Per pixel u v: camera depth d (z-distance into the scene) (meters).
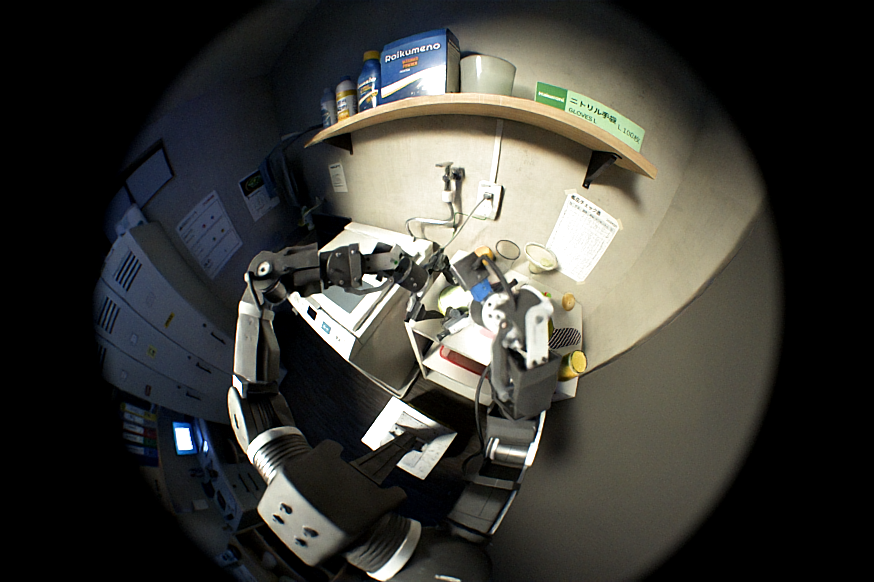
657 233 0.171
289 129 0.413
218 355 0.378
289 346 1.290
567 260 0.491
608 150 0.116
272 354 0.145
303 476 0.057
